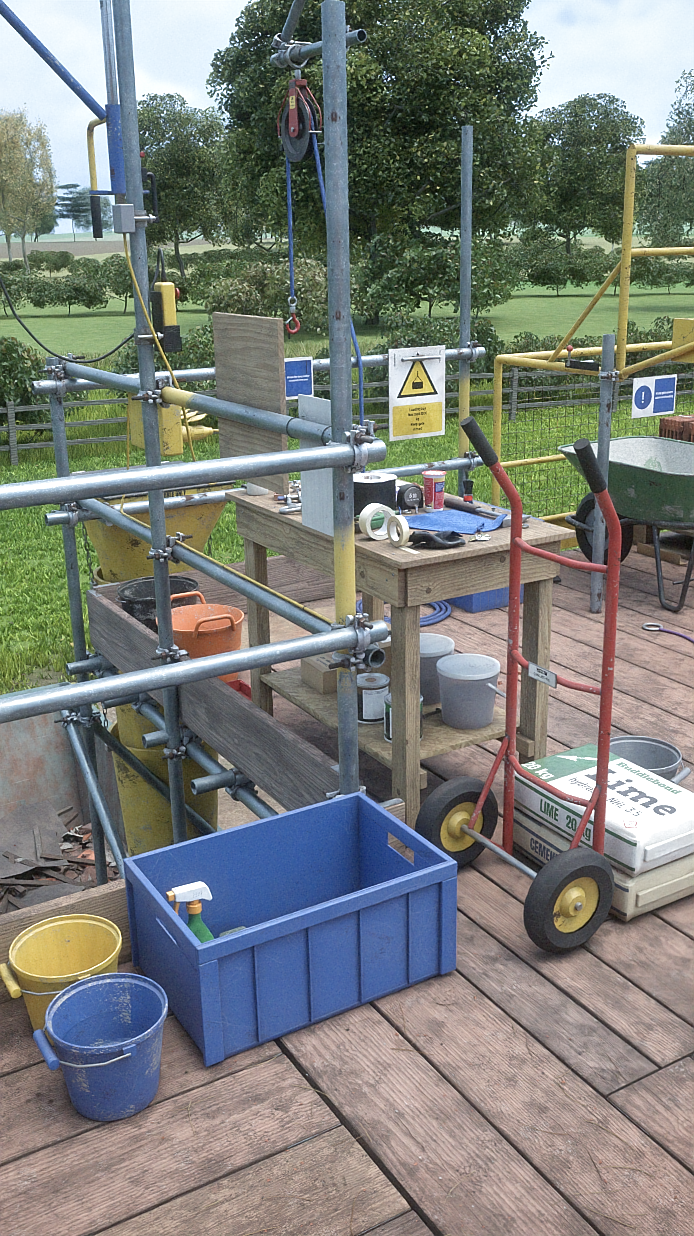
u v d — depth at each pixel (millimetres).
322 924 2338
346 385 2580
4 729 7887
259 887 2698
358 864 2834
